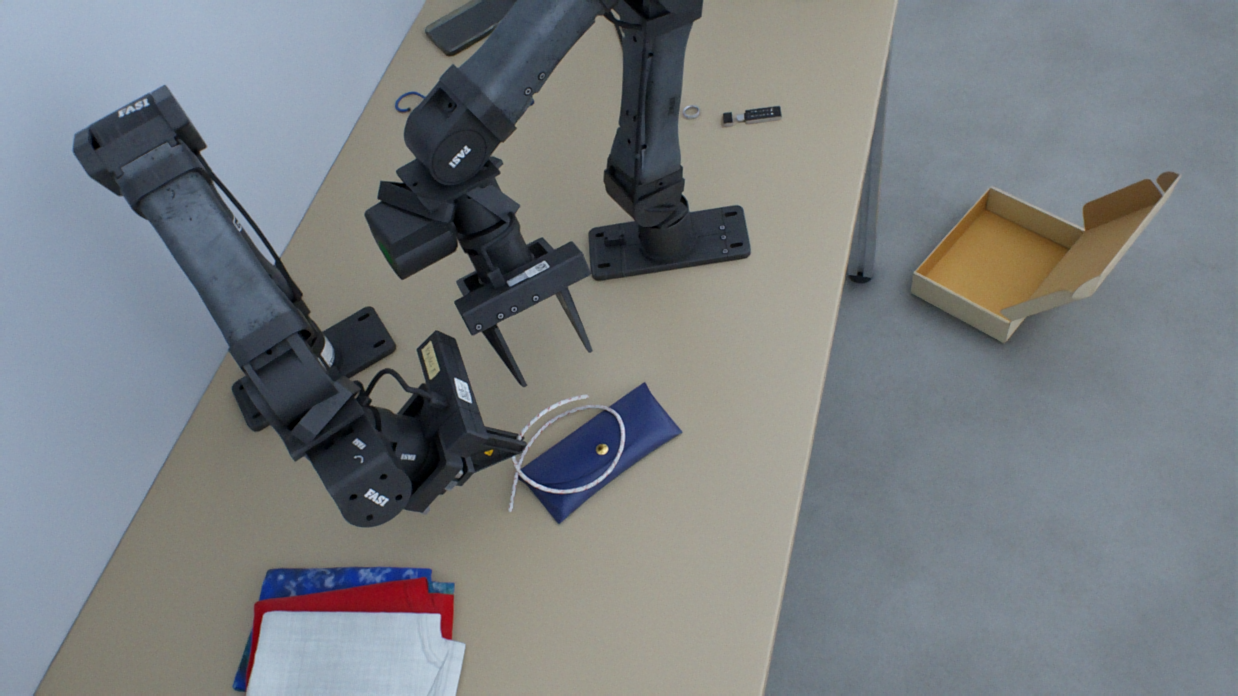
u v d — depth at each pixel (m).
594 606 0.956
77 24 0.942
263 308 0.804
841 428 1.867
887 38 1.327
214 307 0.801
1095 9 2.372
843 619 1.669
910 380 1.899
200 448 1.139
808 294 1.117
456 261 1.233
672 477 1.018
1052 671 1.569
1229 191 2.018
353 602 0.977
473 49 1.460
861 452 1.833
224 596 1.028
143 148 0.788
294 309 0.813
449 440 0.858
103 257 1.010
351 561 1.026
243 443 1.132
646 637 0.931
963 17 2.432
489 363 1.138
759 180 1.224
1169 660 1.550
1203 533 1.649
